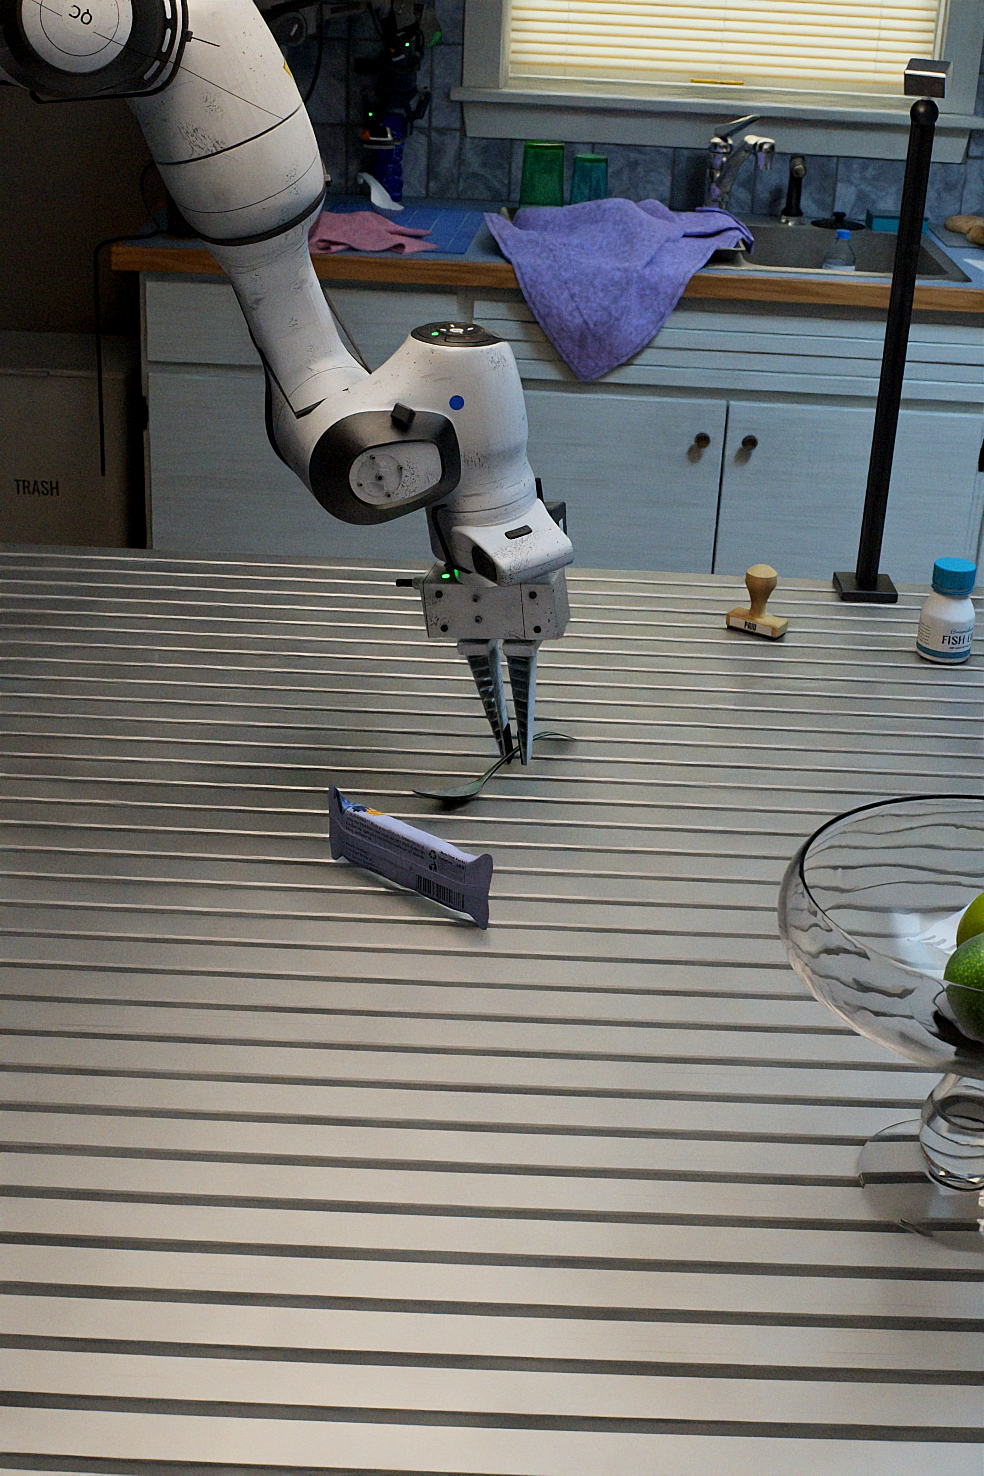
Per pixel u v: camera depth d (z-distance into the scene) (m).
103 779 1.574
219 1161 1.137
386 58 3.614
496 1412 0.955
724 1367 0.993
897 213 3.783
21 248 3.946
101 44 1.169
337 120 3.822
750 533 3.516
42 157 3.869
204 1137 1.147
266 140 1.287
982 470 3.477
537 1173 1.140
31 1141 1.135
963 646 1.876
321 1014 1.273
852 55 3.778
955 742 1.716
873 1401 0.972
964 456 3.449
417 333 1.440
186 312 3.364
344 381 1.471
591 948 1.366
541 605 1.525
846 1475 0.926
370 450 1.409
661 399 3.417
